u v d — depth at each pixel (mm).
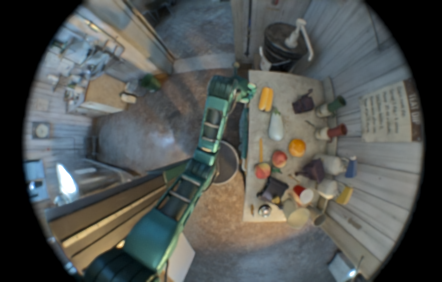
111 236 152
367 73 195
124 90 1538
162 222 164
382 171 169
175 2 1494
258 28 715
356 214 242
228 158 1219
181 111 1545
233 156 1212
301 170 533
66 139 1106
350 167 273
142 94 1592
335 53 337
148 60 1117
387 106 142
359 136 295
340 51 299
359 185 269
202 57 1486
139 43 791
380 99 167
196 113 1515
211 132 300
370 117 227
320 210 473
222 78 229
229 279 1521
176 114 1556
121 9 374
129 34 619
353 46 209
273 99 547
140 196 301
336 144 437
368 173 233
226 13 1411
